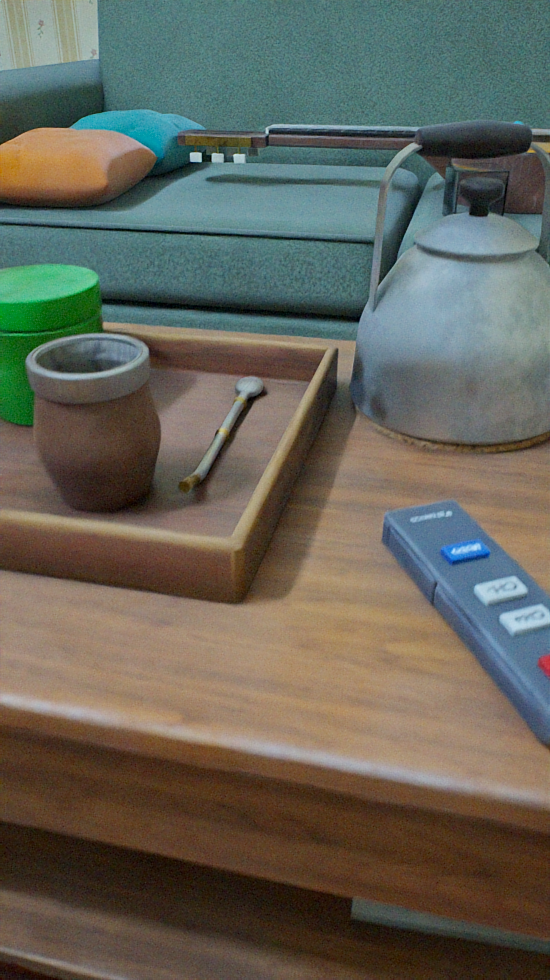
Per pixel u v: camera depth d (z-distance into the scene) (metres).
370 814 0.392
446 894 0.410
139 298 1.353
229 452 0.575
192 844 0.440
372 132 1.379
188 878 0.621
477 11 1.583
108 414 0.469
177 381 0.686
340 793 0.390
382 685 0.384
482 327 0.549
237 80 1.726
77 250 1.323
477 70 1.615
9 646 0.410
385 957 0.568
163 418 0.624
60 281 0.604
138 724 0.366
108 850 0.642
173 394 0.663
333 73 1.678
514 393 0.562
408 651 0.404
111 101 1.801
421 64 1.635
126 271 1.321
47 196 1.314
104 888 0.614
